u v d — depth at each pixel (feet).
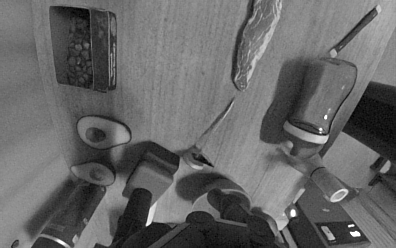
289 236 3.756
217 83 0.755
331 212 3.661
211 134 0.849
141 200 0.721
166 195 1.176
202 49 0.678
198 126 0.875
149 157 0.816
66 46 0.603
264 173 1.061
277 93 0.777
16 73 0.609
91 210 0.933
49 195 0.911
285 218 3.047
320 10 0.581
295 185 1.131
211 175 1.056
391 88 1.225
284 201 1.229
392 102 1.199
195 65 0.713
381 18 0.567
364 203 5.294
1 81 0.534
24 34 0.585
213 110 0.826
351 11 0.569
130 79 0.743
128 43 0.662
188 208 1.260
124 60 0.698
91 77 0.644
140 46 0.669
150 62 0.705
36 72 0.718
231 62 0.705
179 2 0.586
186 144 0.936
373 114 1.389
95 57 0.547
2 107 0.585
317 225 3.239
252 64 0.679
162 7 0.594
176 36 0.651
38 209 0.832
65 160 1.011
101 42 0.553
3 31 0.485
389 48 2.981
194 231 0.200
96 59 0.555
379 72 3.298
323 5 0.570
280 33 0.638
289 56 0.686
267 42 0.633
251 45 0.637
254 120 0.855
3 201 0.594
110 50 0.614
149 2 0.584
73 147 0.952
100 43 0.550
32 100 0.758
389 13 0.551
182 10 0.601
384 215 4.697
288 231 3.872
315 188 4.505
